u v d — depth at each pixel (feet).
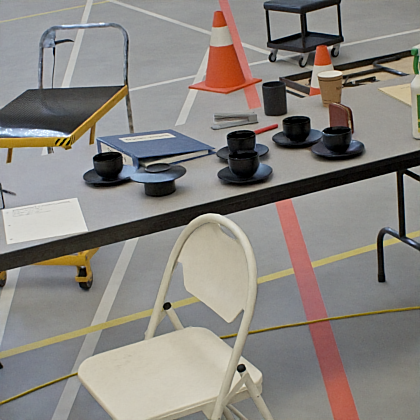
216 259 10.111
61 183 11.810
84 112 15.505
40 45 17.232
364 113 13.055
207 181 11.438
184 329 10.716
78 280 15.309
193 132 12.992
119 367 10.185
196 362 10.140
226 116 13.003
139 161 11.993
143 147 12.192
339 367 12.844
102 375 10.074
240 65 24.332
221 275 10.004
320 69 20.219
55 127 14.978
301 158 11.811
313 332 13.687
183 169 11.226
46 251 10.483
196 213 10.996
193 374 9.948
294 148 12.130
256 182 11.276
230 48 24.039
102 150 12.514
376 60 24.680
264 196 11.245
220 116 12.984
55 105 15.988
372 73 23.989
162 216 10.741
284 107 13.276
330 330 13.691
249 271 9.406
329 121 12.599
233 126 13.037
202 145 12.316
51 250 10.500
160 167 11.222
